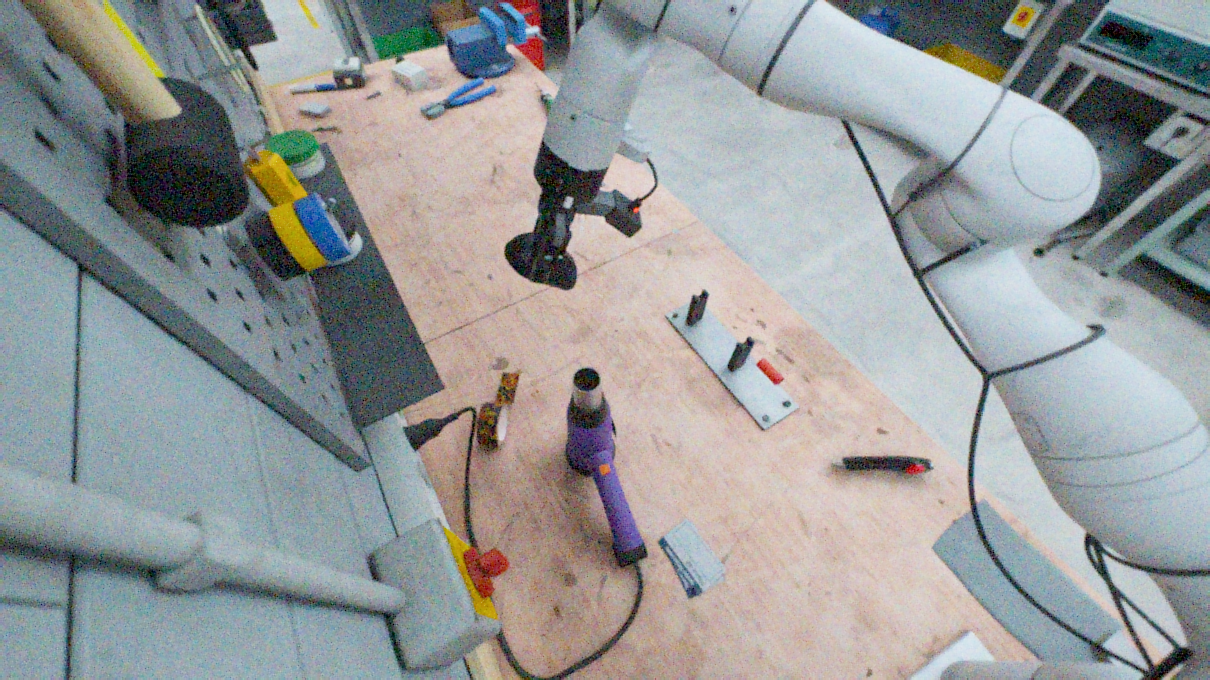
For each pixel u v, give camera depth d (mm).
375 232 1015
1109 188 2145
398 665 358
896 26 2682
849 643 597
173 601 185
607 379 813
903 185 375
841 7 2758
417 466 560
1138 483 300
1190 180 2204
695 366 830
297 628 257
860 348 1938
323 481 389
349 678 280
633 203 527
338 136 1217
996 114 301
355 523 417
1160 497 296
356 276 598
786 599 624
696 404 787
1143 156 2047
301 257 417
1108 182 2121
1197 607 333
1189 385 1852
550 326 876
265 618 233
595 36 382
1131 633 368
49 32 217
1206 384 1855
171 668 170
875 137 2805
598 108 411
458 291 923
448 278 942
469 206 1066
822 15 316
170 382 253
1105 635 600
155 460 214
